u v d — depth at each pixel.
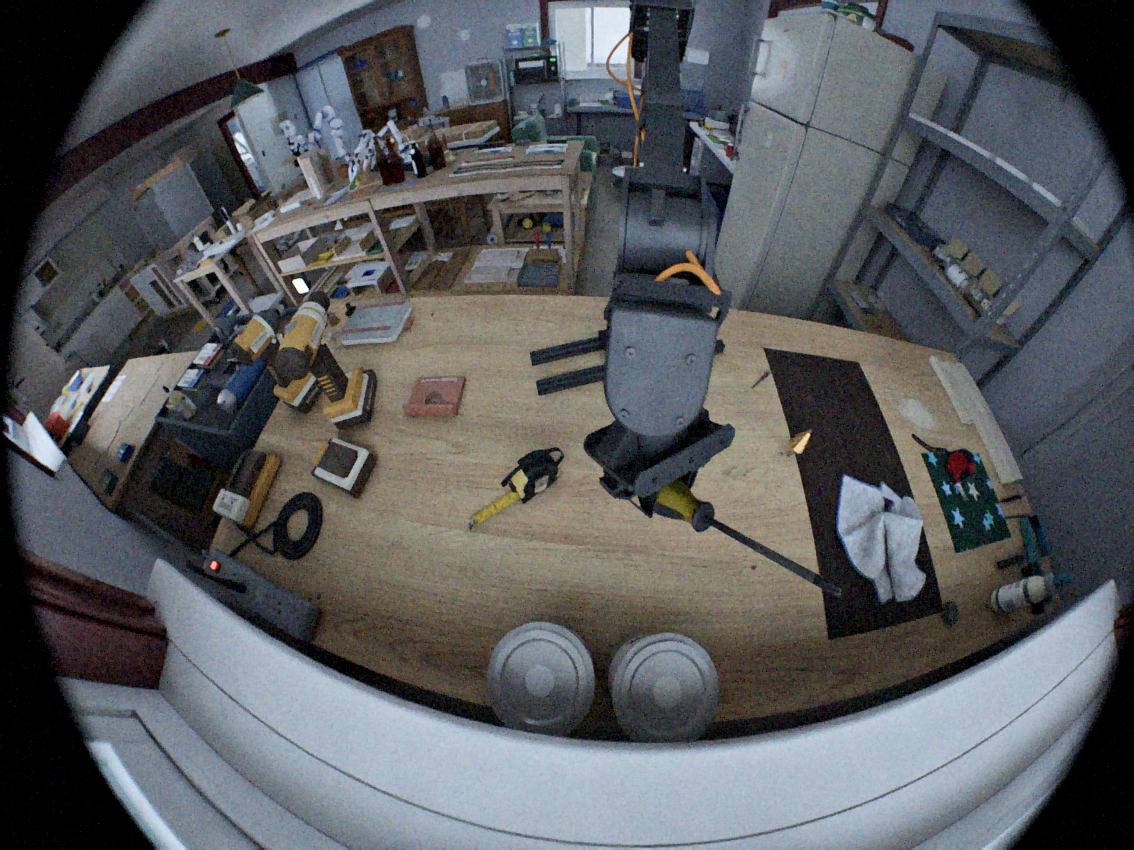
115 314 2.217
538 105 3.500
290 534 0.438
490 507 0.468
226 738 0.128
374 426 0.562
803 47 0.802
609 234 2.647
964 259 0.780
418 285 1.980
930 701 0.145
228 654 0.170
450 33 2.769
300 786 0.126
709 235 0.194
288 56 2.420
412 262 2.213
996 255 0.650
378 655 0.352
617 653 0.333
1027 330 0.557
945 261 0.810
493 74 3.110
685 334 0.163
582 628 0.386
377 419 0.571
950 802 0.089
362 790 0.136
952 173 0.770
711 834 0.127
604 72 3.261
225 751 0.121
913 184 1.014
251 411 0.571
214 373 0.597
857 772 0.131
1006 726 0.103
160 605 0.174
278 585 0.388
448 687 0.339
